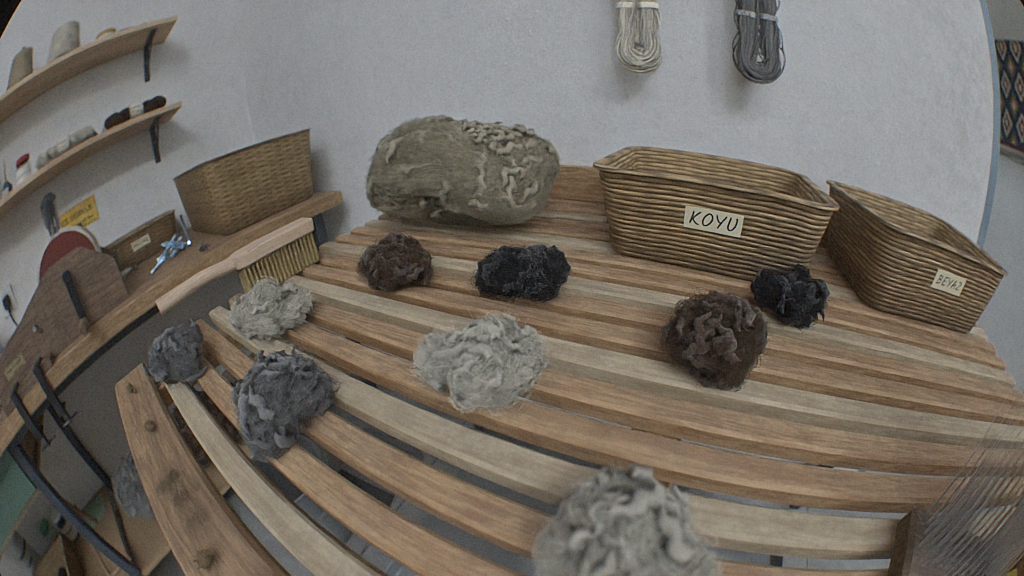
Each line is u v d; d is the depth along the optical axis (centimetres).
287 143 77.5
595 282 41.5
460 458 22.7
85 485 49.1
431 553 16.6
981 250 21.4
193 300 102.5
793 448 20.0
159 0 46.1
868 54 30.9
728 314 25.5
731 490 19.2
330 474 20.9
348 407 27.5
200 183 63.9
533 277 36.2
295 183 84.3
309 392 23.9
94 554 33.0
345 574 15.0
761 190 32.2
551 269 38.2
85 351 33.7
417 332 34.9
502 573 15.6
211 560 12.9
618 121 60.8
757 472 18.8
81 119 39.6
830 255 44.7
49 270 25.2
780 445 20.4
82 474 49.1
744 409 25.0
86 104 39.2
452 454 23.0
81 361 32.6
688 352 25.1
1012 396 11.8
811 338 30.4
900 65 27.6
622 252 46.6
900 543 9.6
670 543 12.3
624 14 44.8
